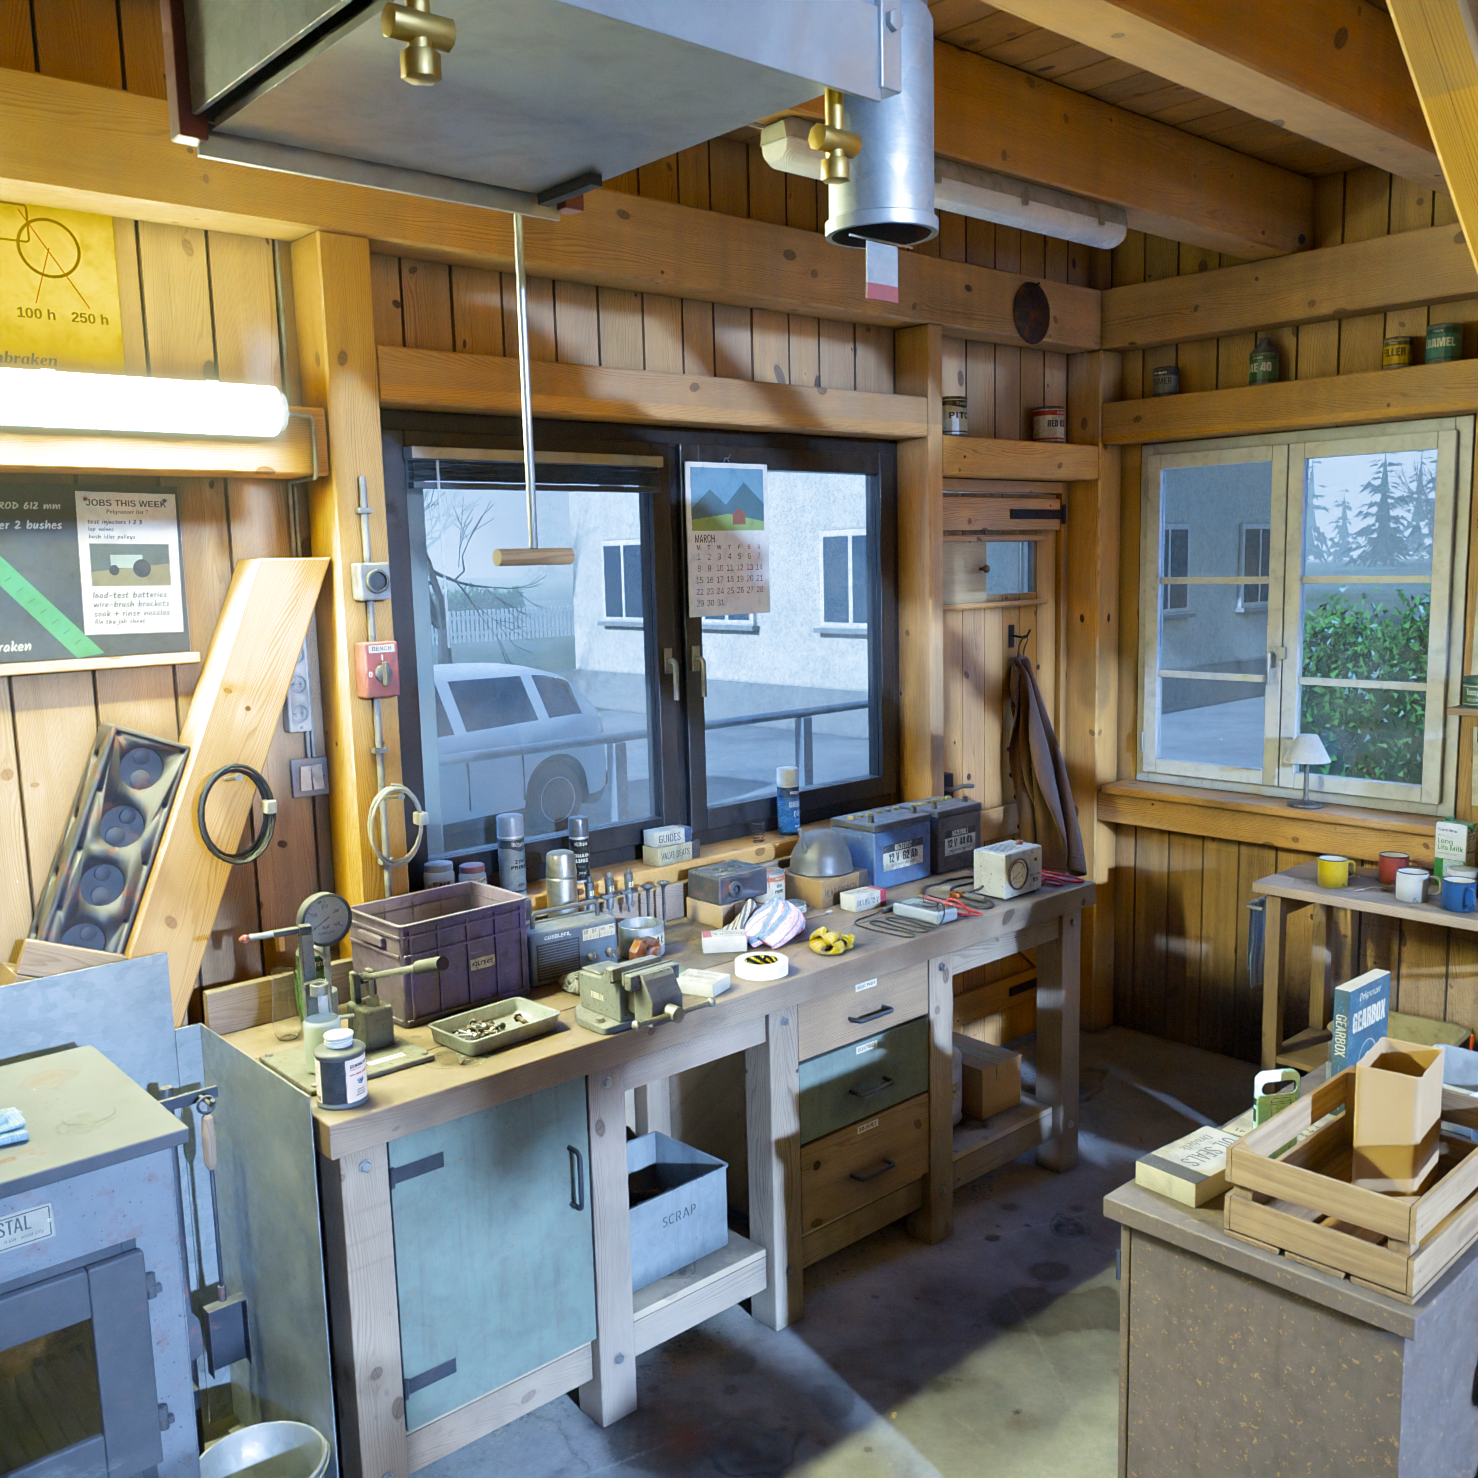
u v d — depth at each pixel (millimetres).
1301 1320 1888
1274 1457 1944
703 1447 2694
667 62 1062
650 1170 3259
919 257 3939
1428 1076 2024
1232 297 4229
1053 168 3237
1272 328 4254
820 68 1059
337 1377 2426
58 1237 1929
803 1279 3313
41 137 2365
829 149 1106
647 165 3422
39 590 2541
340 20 1136
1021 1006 4885
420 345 3042
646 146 1275
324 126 1193
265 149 1242
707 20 979
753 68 1080
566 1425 2774
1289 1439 1923
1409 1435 1824
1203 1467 2037
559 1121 2618
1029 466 4392
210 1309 2541
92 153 2423
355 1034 2581
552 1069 2549
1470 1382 1977
